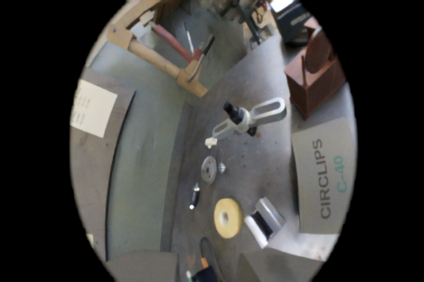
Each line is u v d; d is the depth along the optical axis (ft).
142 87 1.337
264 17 4.245
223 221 0.577
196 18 2.333
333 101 0.248
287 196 0.371
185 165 1.500
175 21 1.789
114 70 0.979
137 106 1.284
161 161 1.523
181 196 1.373
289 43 0.468
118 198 0.988
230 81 1.006
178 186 1.569
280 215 0.357
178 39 1.856
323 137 0.211
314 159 0.229
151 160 1.408
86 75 0.629
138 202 1.188
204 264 0.591
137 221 1.126
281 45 0.526
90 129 0.742
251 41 3.503
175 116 1.762
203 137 1.208
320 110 0.303
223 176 0.767
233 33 4.221
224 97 1.029
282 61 0.512
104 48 0.793
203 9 2.642
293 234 0.297
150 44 1.394
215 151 0.934
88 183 0.679
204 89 1.773
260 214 0.384
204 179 0.904
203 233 0.783
